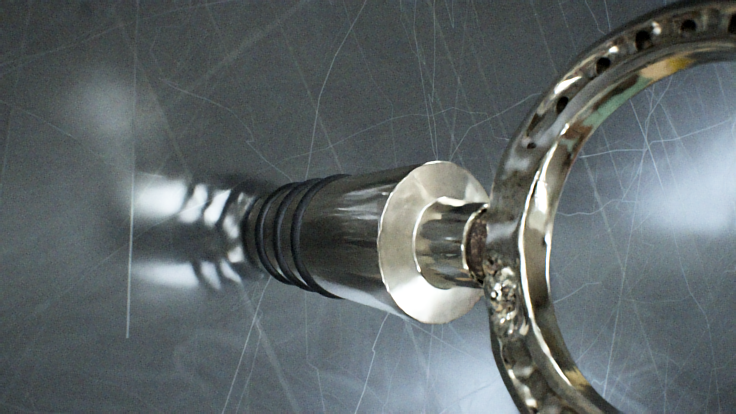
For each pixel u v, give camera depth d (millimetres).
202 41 186
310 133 199
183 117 184
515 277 151
